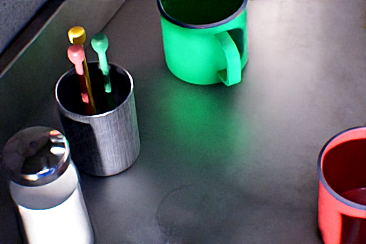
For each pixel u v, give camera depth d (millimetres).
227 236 891
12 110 981
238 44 994
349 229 823
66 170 811
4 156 810
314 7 1081
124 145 930
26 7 986
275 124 974
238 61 956
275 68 1025
